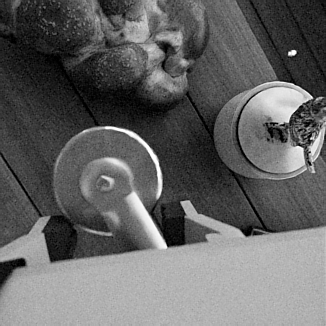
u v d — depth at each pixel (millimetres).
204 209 289
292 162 214
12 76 267
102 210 95
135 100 252
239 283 56
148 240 91
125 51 211
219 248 68
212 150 288
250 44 289
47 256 100
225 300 52
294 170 221
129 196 96
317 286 54
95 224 103
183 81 256
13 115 268
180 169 285
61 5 201
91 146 102
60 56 253
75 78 236
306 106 171
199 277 58
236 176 292
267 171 216
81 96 275
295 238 70
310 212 300
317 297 51
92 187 95
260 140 207
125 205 96
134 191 96
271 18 1116
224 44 286
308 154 179
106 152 102
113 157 103
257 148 210
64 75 272
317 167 299
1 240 270
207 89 286
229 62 287
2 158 269
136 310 51
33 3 204
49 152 272
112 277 60
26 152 270
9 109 268
